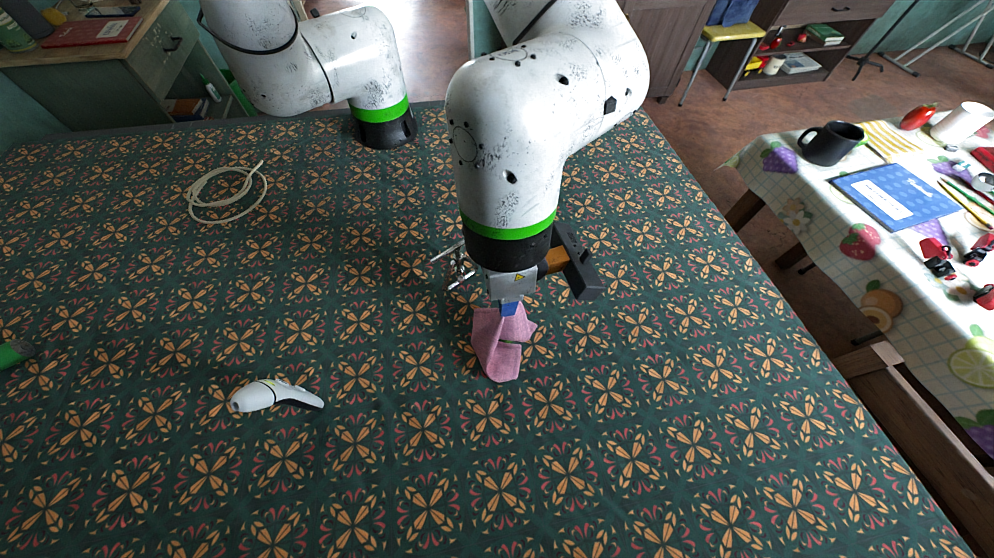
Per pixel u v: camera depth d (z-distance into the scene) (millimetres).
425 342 541
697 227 688
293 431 466
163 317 553
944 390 695
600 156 803
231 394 491
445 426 474
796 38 2487
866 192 856
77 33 1129
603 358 534
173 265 608
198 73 1650
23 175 722
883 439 479
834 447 472
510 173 268
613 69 283
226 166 753
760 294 605
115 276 593
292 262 618
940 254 719
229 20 448
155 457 445
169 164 752
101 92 1173
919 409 477
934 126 1001
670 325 568
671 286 610
